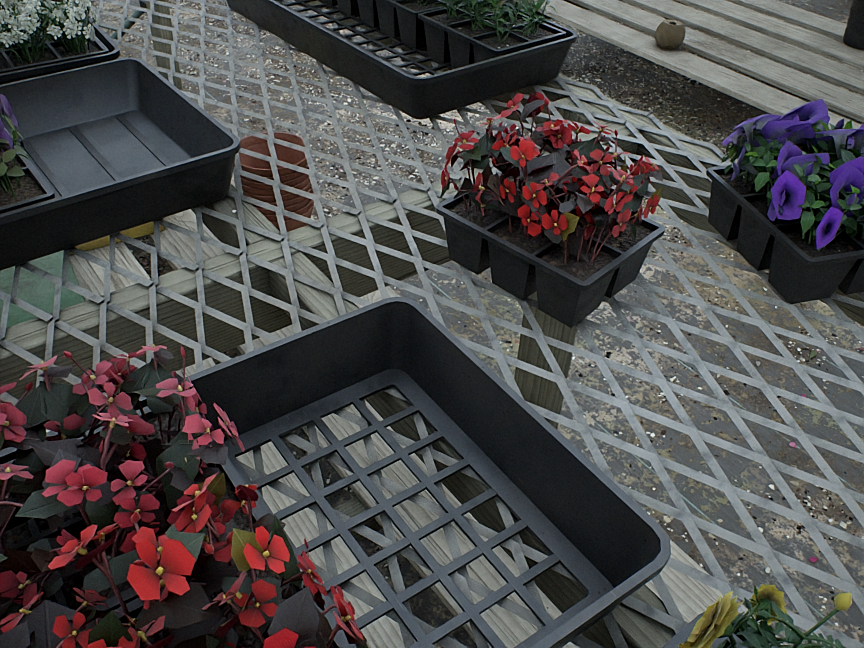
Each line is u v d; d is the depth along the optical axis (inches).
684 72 102.86
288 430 23.06
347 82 119.38
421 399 24.19
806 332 77.55
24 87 35.49
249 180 59.78
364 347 24.22
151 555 12.96
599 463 22.87
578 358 73.45
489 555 20.06
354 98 115.18
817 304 81.10
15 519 16.89
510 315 77.94
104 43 39.99
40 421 17.09
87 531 13.81
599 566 19.73
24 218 27.62
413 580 55.10
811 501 61.55
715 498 61.50
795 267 27.97
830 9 155.11
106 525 15.71
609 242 27.70
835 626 53.44
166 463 15.53
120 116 38.02
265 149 63.74
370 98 41.28
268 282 30.60
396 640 41.45
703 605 43.61
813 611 54.26
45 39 36.98
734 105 118.11
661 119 113.40
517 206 27.27
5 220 27.06
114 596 16.27
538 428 20.53
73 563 15.89
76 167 34.31
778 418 68.23
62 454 15.82
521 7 40.45
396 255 30.46
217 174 31.70
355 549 20.06
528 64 41.26
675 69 103.82
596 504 19.37
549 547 20.30
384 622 42.20
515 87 41.95
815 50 111.31
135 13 111.47
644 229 28.44
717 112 115.96
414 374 24.69
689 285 29.58
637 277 29.99
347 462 22.22
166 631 15.94
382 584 19.32
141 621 13.76
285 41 46.54
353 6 49.59
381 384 24.64
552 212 25.02
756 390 70.77
